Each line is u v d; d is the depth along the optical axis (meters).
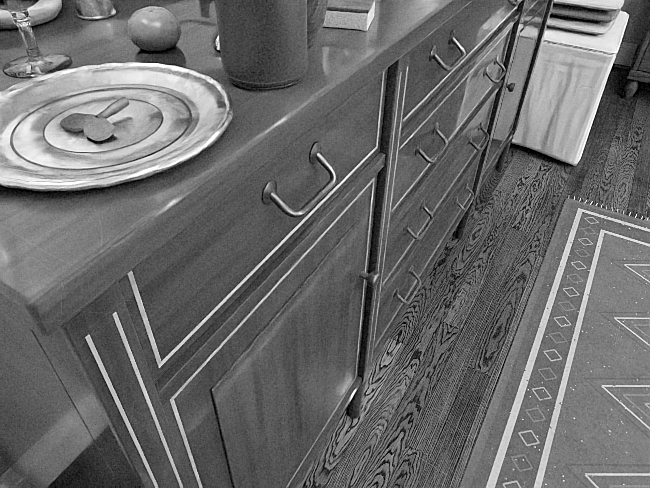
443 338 1.390
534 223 1.783
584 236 1.724
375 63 0.537
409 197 0.925
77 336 0.313
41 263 0.282
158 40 0.507
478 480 1.092
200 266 0.424
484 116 1.321
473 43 0.964
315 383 0.809
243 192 0.443
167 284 0.393
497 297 1.510
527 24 1.404
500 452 1.140
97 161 0.361
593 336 1.396
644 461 1.129
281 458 0.787
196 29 0.580
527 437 1.168
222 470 0.610
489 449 1.145
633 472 1.110
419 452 1.143
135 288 0.361
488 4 0.963
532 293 1.517
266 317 0.571
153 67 0.469
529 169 2.051
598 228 1.758
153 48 0.514
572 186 1.962
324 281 0.687
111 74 0.462
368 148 0.670
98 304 0.319
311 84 0.469
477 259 1.636
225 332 0.483
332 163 0.586
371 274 0.818
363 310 0.925
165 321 0.407
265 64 0.437
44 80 0.444
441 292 1.522
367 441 1.161
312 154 0.528
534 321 1.434
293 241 0.567
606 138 2.254
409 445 1.155
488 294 1.519
